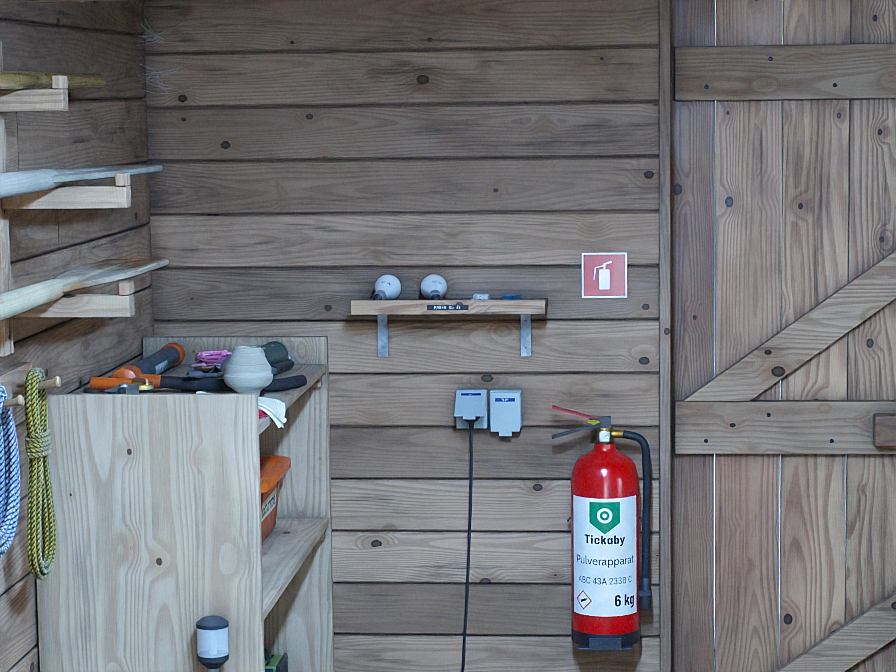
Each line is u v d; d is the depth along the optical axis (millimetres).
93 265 3848
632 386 4668
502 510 4726
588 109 4604
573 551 4604
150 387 4015
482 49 4618
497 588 4748
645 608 4621
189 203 4703
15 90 3440
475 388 4698
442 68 4620
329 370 4721
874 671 4842
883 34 4672
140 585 3768
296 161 4675
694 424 4780
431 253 4670
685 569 4851
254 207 4692
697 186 4746
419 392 4710
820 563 4823
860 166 4710
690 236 4760
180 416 3725
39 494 3559
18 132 3695
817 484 4802
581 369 4672
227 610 3760
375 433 4730
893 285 4709
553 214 4638
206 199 4699
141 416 3731
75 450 3749
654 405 4668
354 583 4783
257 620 3757
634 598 4594
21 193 3205
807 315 4733
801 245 4742
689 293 4776
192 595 3762
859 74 4657
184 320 4739
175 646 3776
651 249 4628
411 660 4784
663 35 4565
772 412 4761
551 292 4658
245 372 4016
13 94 3441
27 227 3749
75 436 3746
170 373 4466
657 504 4695
